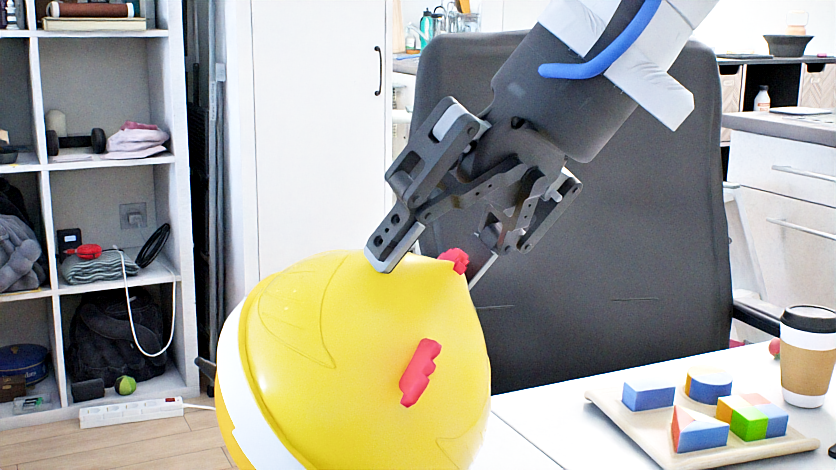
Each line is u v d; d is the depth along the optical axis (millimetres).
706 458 854
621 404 971
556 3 444
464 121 474
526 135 510
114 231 2950
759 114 2422
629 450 911
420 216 500
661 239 1502
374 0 2584
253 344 498
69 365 2800
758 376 1101
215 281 2696
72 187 2864
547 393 1043
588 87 485
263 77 2489
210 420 2615
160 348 2761
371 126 2662
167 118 2640
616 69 446
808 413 1002
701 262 1496
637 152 1500
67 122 2818
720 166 1541
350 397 476
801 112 2391
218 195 2677
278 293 513
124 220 2948
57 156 2498
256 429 481
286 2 2473
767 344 1208
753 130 2343
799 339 991
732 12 3908
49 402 2630
